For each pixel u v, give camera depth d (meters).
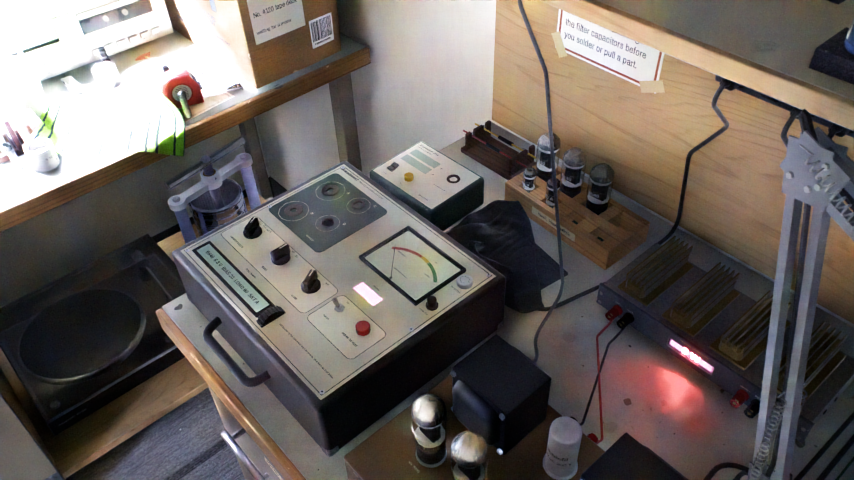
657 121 1.084
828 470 0.842
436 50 1.456
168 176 2.235
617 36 1.063
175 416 1.944
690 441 0.882
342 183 1.093
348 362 0.852
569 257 1.113
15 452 1.541
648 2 0.758
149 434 1.907
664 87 1.046
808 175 0.552
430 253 0.978
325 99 1.923
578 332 1.007
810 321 0.606
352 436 0.883
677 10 0.743
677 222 1.129
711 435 0.887
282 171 2.404
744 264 1.127
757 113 0.955
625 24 0.742
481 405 0.777
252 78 1.482
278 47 1.475
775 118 0.939
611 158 1.192
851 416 0.893
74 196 1.310
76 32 1.514
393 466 0.806
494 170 1.266
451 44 1.411
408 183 1.157
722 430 0.891
